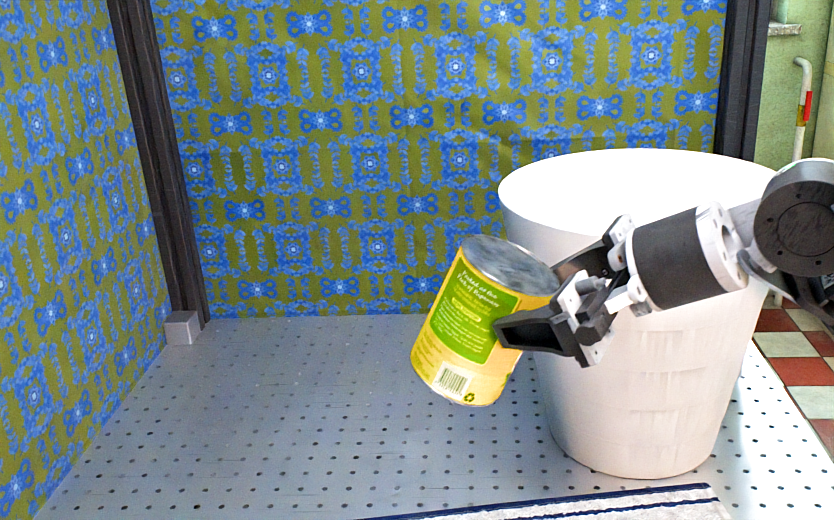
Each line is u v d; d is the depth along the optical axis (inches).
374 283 44.77
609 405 29.17
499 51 39.29
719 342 27.56
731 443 32.65
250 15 39.42
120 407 38.02
